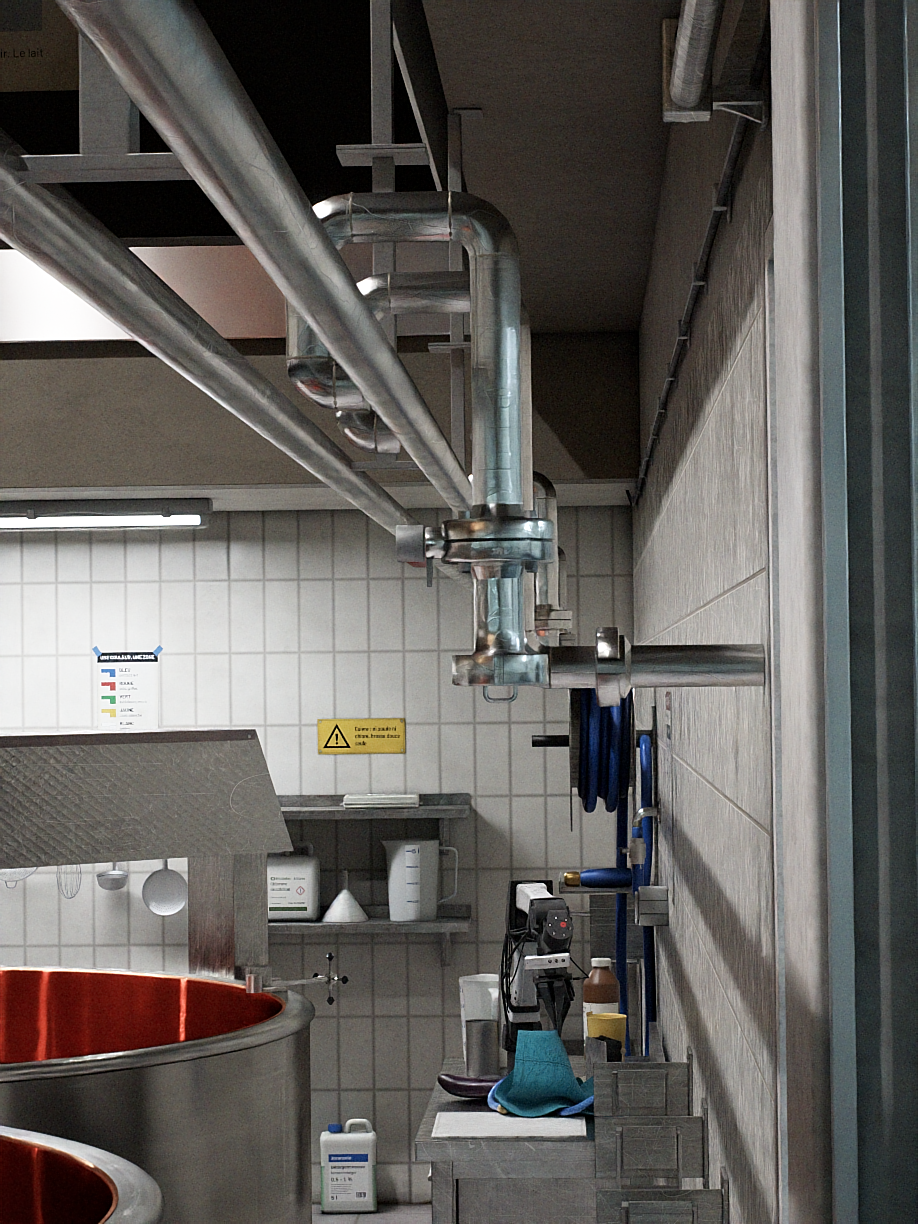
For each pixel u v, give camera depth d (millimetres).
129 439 8536
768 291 2656
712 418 3796
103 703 9997
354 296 1783
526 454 2788
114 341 8545
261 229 1415
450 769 9937
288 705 9968
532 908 6025
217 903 8613
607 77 4881
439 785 9937
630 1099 4845
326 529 9978
